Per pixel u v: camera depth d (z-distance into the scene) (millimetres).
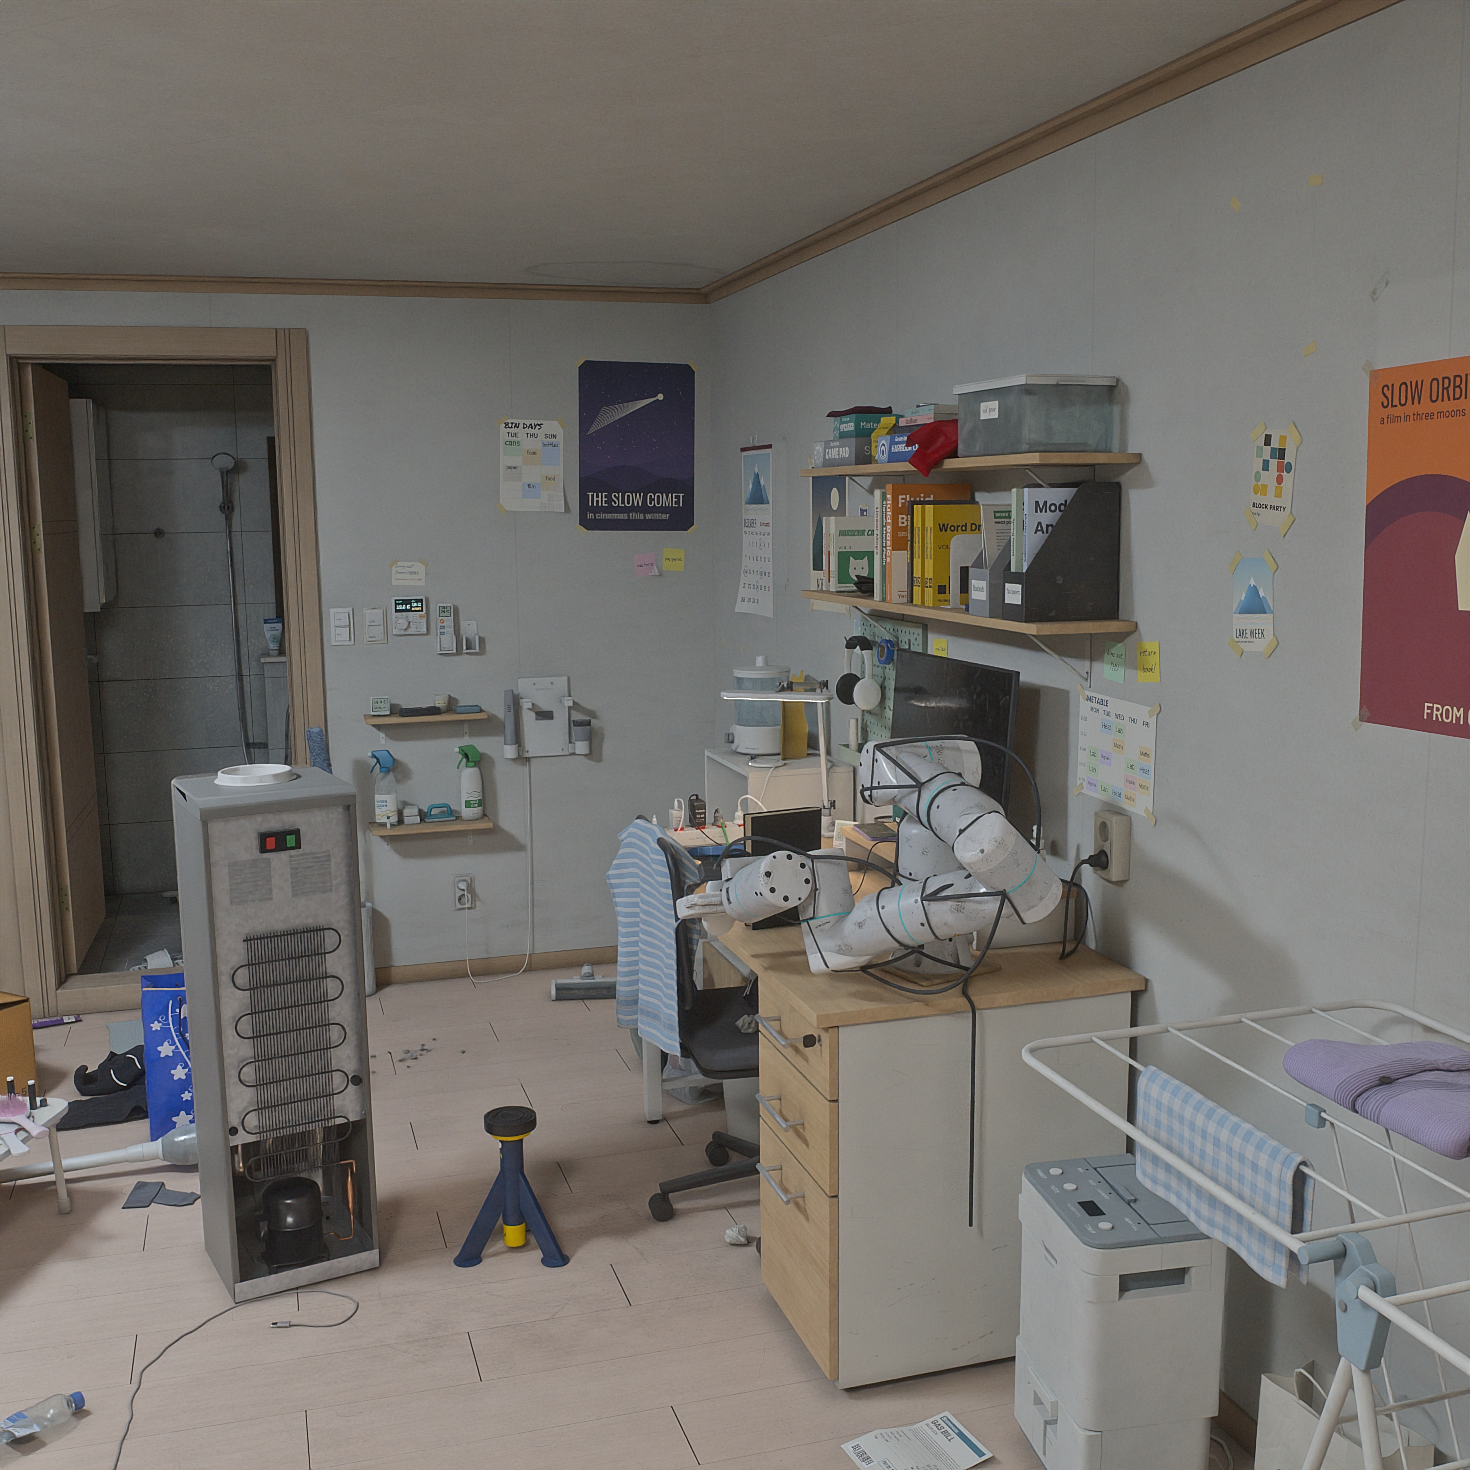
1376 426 2178
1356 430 2220
